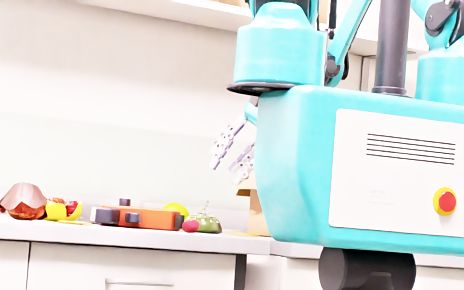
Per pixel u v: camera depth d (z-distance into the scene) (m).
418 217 1.861
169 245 2.270
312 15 1.895
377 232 1.831
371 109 1.833
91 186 2.913
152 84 3.012
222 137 2.608
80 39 2.903
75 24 2.896
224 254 2.375
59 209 2.391
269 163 1.875
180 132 3.056
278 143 1.850
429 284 2.637
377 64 1.933
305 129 1.786
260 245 2.387
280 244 2.440
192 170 3.073
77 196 2.892
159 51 3.025
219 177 3.119
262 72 1.854
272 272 2.455
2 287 2.114
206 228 2.479
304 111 1.789
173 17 2.990
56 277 2.172
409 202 1.855
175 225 2.421
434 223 1.874
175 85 3.050
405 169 1.854
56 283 2.172
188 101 3.071
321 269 1.948
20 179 2.810
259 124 1.923
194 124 3.080
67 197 2.844
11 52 2.803
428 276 2.635
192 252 2.334
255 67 1.861
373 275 1.899
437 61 2.016
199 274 2.342
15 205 2.155
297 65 1.855
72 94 2.889
